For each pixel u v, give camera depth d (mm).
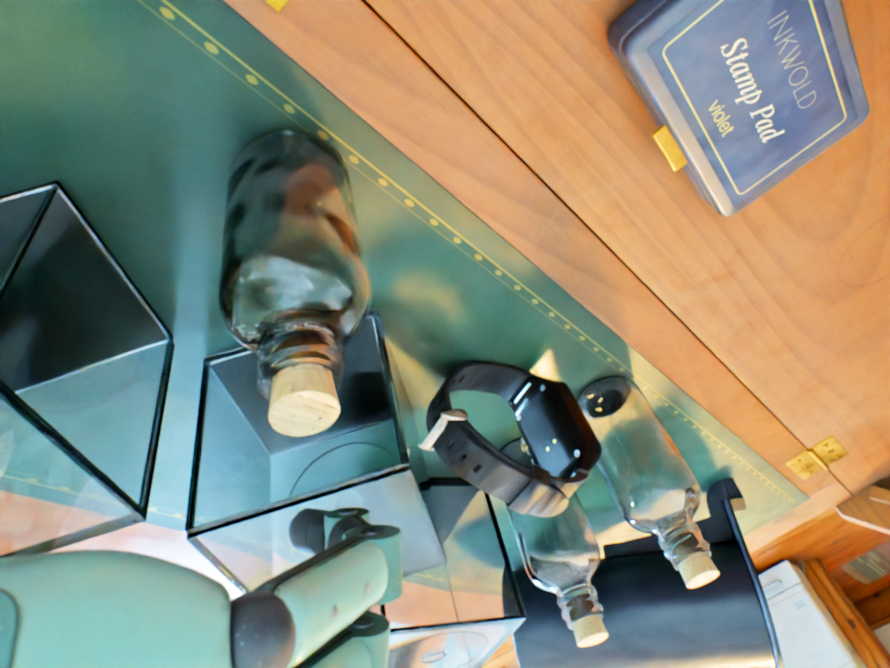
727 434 396
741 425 394
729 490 431
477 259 248
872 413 429
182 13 166
